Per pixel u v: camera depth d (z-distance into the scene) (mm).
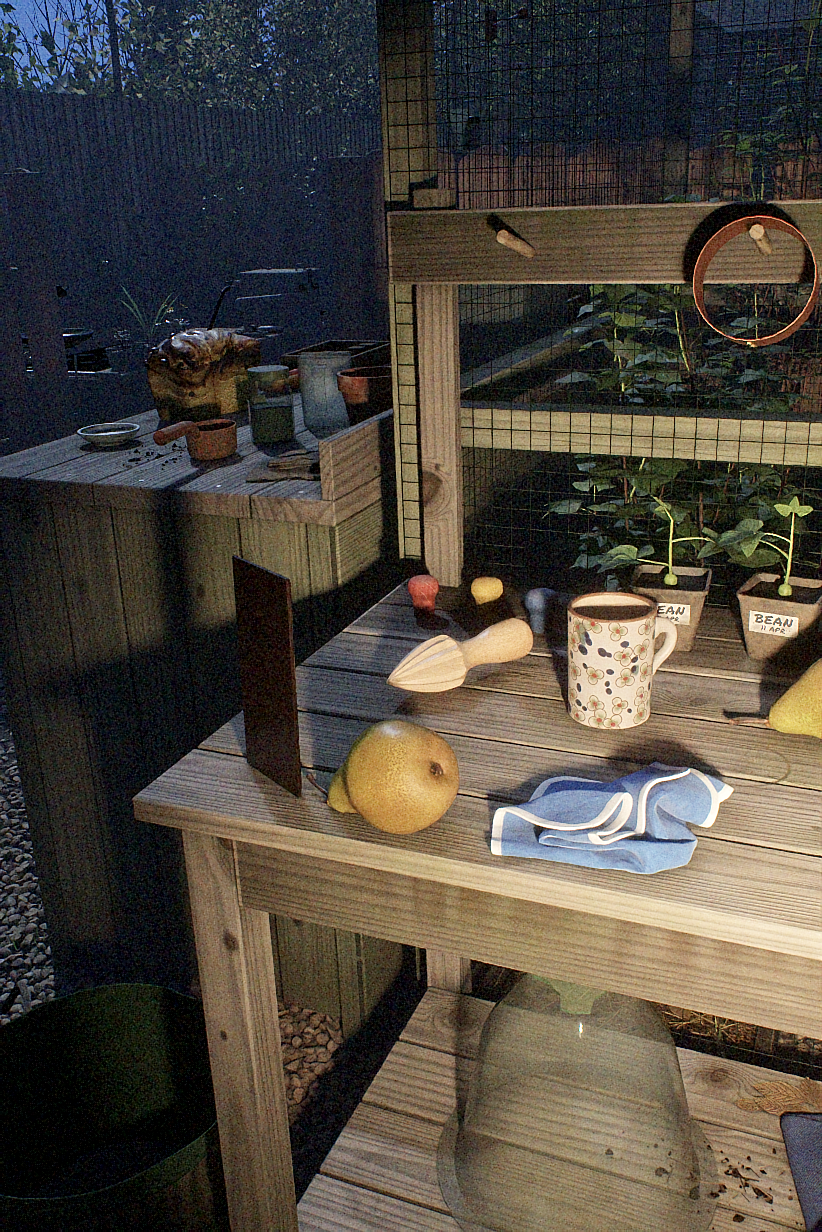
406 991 1877
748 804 817
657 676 1032
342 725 960
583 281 1086
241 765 900
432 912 802
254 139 9021
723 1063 1293
